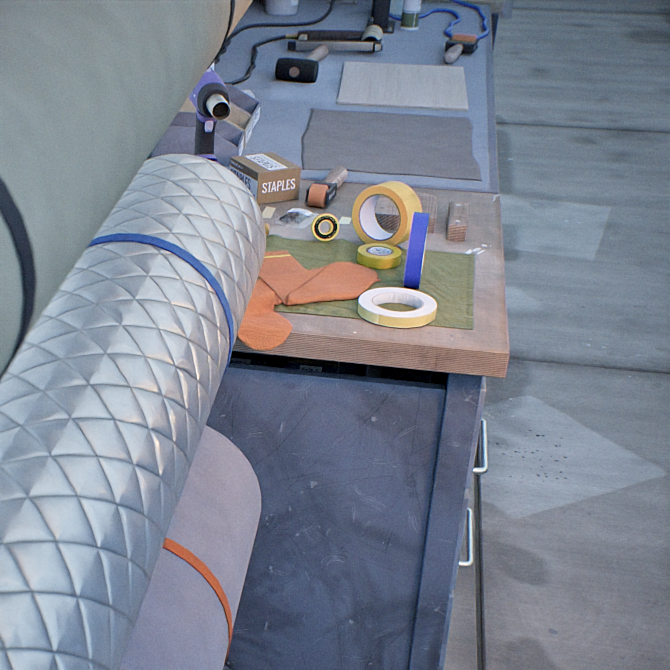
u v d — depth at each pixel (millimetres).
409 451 2263
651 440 3780
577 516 3426
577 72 7310
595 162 5960
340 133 3112
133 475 1152
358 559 2377
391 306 2249
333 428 2272
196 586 1666
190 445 1320
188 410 1322
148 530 1147
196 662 1578
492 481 3566
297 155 2967
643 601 3117
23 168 759
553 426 3839
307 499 2343
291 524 2372
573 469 3631
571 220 5318
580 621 3043
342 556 2381
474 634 2990
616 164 5937
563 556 3267
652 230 5230
